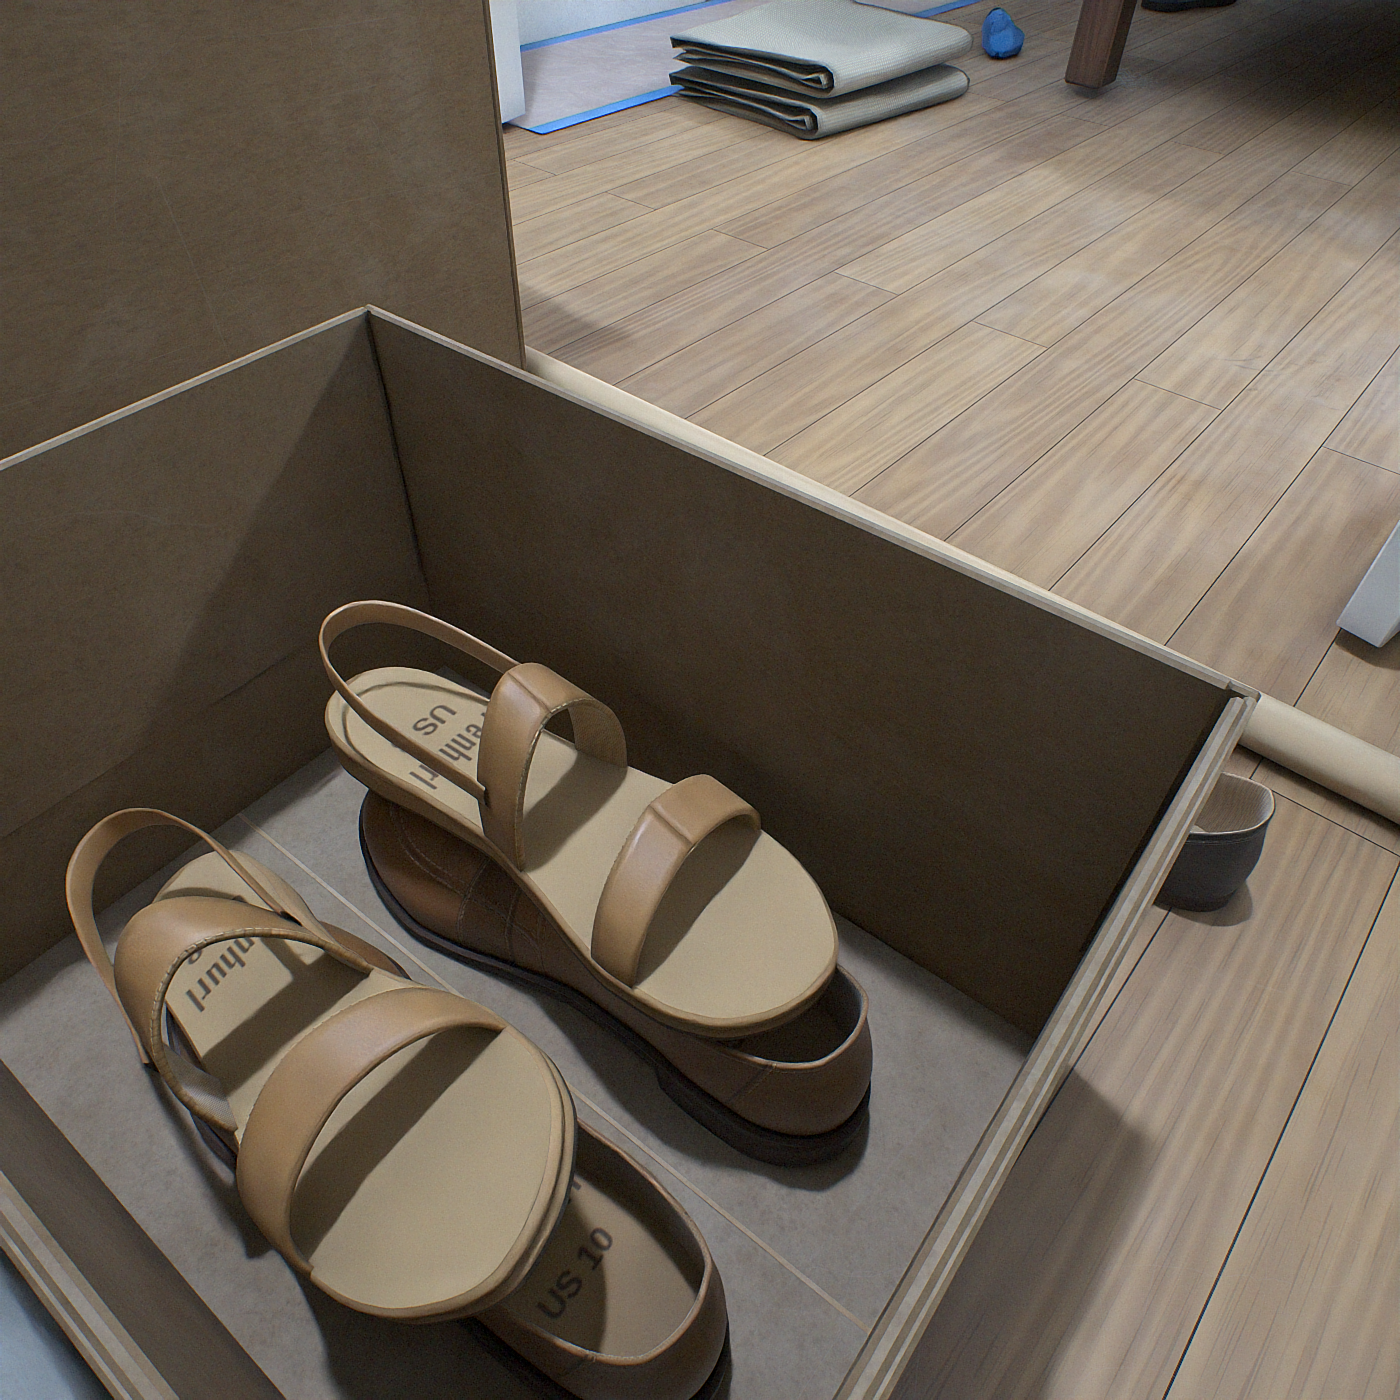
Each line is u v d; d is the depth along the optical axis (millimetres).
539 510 458
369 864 499
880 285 1035
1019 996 446
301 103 578
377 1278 292
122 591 420
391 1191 310
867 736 406
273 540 470
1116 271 1074
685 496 393
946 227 1149
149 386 589
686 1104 421
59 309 533
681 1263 362
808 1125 386
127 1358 171
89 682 427
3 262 503
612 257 1069
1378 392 902
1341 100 1563
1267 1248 402
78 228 521
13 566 379
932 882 438
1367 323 1001
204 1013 386
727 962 379
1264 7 2026
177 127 534
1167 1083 450
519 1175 292
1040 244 1121
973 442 825
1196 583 702
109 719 443
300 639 511
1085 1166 424
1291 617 678
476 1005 334
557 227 1124
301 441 458
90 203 520
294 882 507
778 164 1286
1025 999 444
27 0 460
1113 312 1003
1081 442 829
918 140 1367
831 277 1046
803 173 1264
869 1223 401
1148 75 1633
